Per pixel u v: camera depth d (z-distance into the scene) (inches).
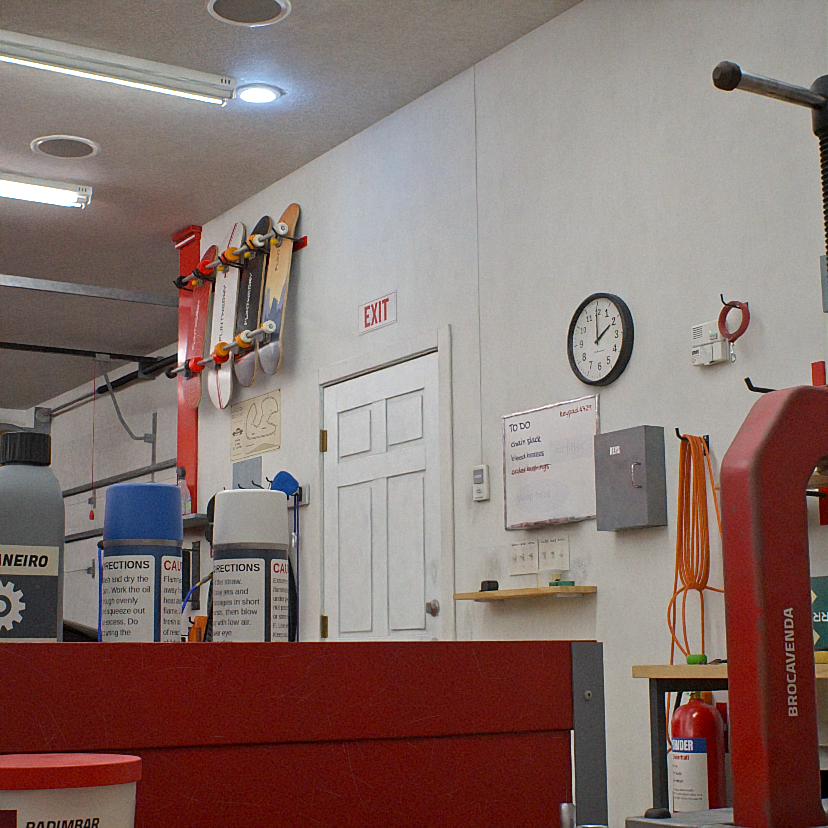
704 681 154.80
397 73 222.32
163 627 47.79
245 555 49.94
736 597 35.14
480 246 214.46
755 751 34.24
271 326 253.75
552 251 199.85
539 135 204.34
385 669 49.89
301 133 247.22
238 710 46.82
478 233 215.15
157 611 47.74
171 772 45.42
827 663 132.29
